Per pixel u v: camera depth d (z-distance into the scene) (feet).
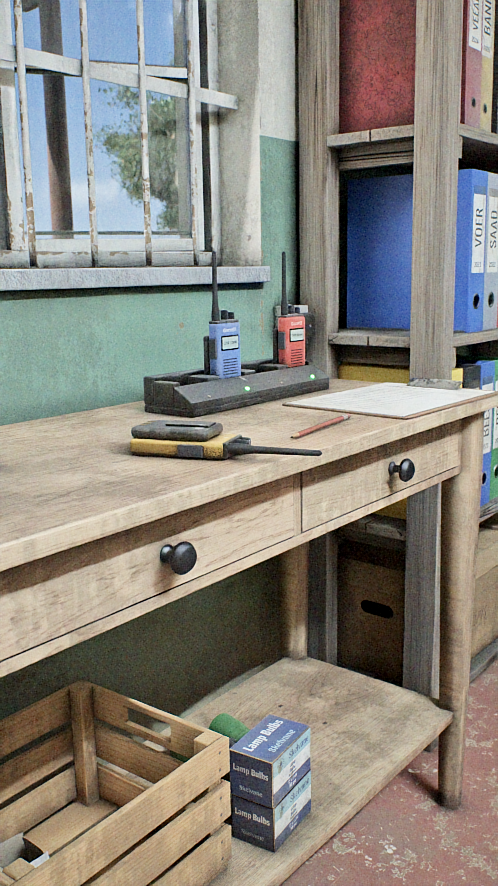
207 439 3.095
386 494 3.989
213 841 3.537
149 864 3.208
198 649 5.393
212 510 2.995
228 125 5.429
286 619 5.652
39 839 3.831
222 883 3.592
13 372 4.054
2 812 3.742
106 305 4.465
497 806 5.112
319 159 5.462
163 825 3.861
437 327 5.140
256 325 5.482
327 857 4.693
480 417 4.639
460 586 4.775
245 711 5.011
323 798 4.167
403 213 5.663
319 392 4.764
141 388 4.736
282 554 5.569
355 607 6.153
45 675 4.423
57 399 4.281
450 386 4.694
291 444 3.352
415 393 4.567
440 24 4.807
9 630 2.358
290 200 5.614
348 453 3.439
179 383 4.059
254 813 3.792
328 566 6.004
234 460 3.084
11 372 4.045
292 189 5.618
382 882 4.491
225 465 3.007
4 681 4.219
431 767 5.531
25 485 2.766
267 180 5.401
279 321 4.730
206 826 3.484
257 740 3.860
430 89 4.911
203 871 3.501
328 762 4.474
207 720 4.917
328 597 6.053
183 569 2.754
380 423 3.777
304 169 5.546
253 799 3.773
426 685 5.624
